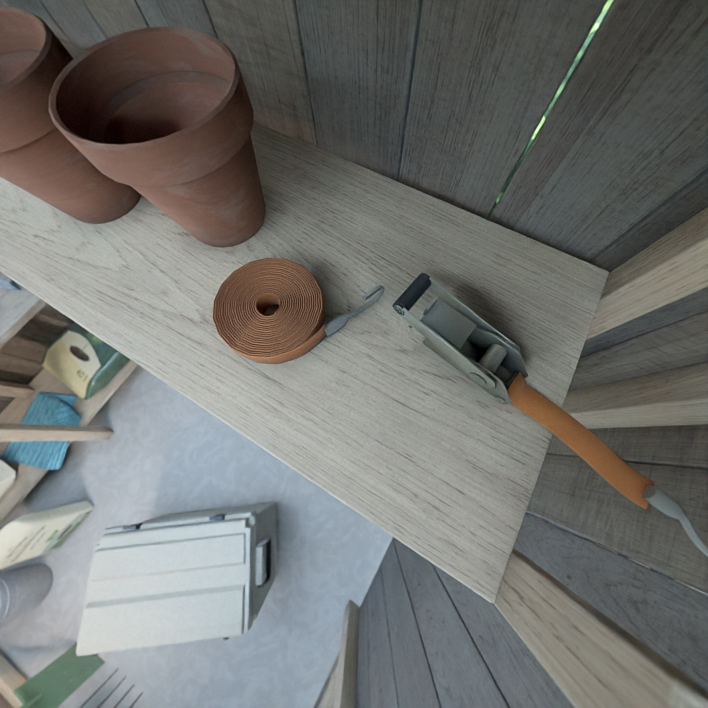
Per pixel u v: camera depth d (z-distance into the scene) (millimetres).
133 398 1865
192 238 317
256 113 415
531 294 289
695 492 360
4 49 258
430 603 826
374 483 235
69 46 438
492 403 254
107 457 1748
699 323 332
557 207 305
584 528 481
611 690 119
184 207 242
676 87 197
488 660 527
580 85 220
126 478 1708
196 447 1760
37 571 1503
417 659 743
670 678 105
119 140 243
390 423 250
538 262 301
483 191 334
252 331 253
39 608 1508
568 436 242
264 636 1458
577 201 290
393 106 306
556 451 649
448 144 309
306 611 1489
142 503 1664
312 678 1402
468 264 302
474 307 285
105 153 185
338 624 1469
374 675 923
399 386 260
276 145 363
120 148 181
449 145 310
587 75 213
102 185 291
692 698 102
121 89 240
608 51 199
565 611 155
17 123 215
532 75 229
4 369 1612
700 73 187
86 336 1695
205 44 225
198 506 1655
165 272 303
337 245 312
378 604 1226
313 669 1413
